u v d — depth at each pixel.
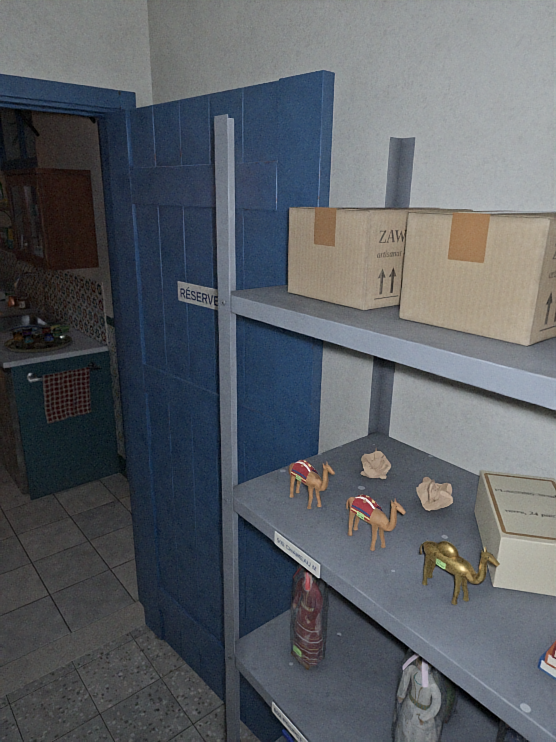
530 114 0.890
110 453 3.606
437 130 1.026
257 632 1.179
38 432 3.260
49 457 3.345
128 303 1.886
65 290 3.834
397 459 1.150
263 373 1.451
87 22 1.648
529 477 0.912
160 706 2.017
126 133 1.668
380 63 1.097
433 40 0.999
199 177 1.454
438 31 0.988
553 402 0.496
